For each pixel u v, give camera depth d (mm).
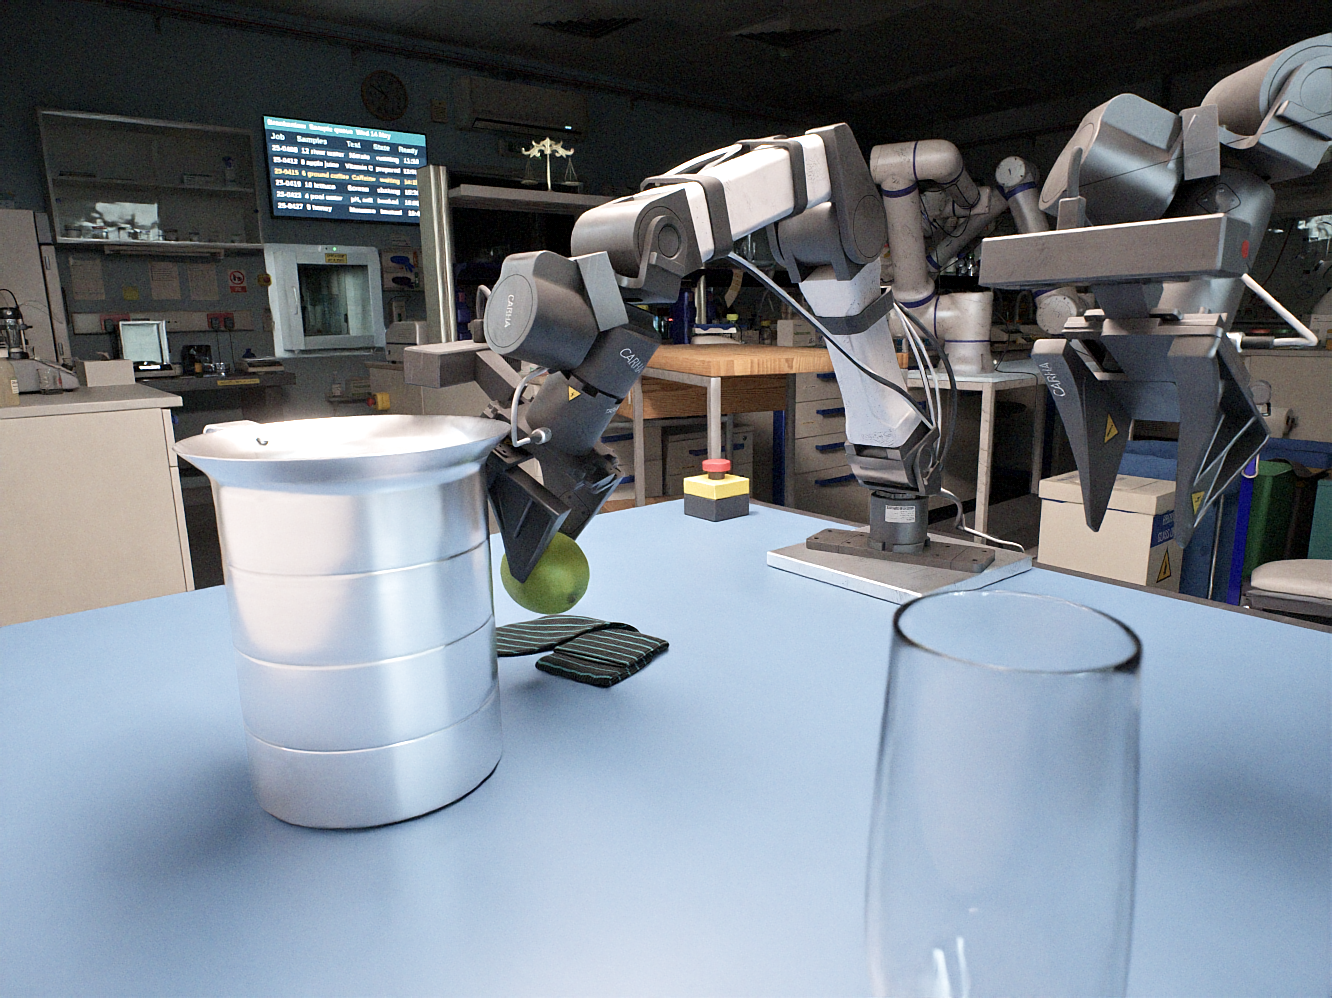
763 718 617
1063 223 452
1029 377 3041
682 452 3188
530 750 577
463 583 501
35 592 2067
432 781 499
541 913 418
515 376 661
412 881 444
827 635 773
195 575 3759
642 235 586
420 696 486
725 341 3456
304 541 451
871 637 766
